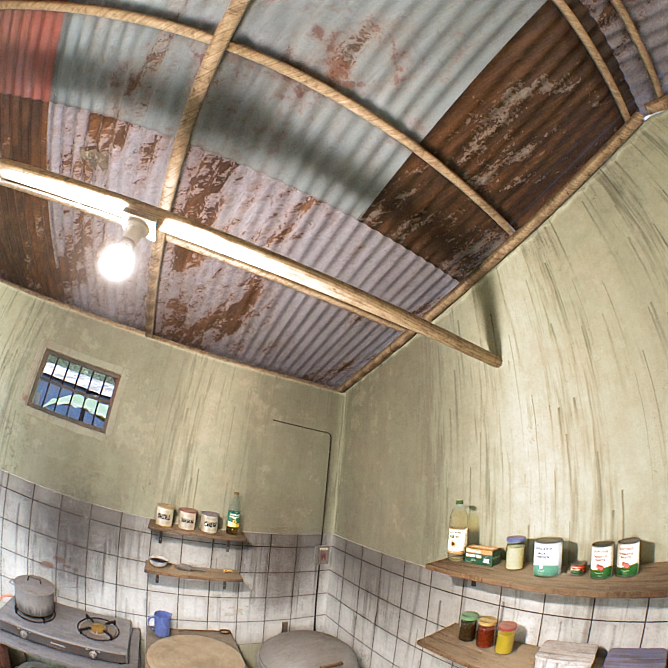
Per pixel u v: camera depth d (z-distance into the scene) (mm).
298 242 1411
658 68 442
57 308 1388
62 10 313
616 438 691
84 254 1277
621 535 535
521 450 1016
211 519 1413
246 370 2035
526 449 997
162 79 718
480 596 848
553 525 766
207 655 882
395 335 2030
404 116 942
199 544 1407
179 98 802
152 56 633
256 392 2018
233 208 1224
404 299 1741
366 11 610
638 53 449
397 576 1260
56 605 676
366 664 1074
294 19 620
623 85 633
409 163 1113
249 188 1146
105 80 652
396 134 950
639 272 736
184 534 1270
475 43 670
